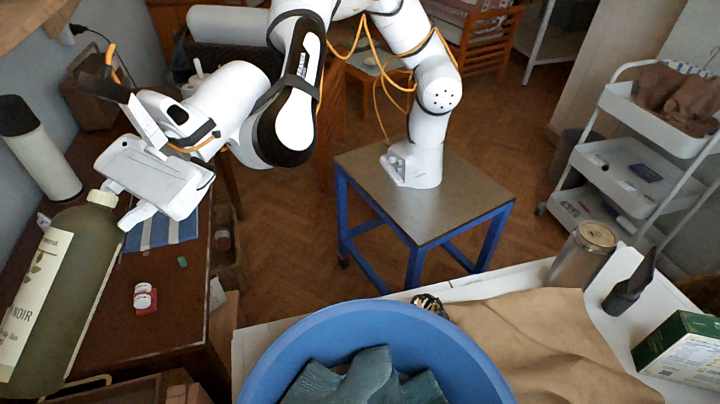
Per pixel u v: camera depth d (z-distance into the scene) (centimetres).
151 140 51.0
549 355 56.7
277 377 48.3
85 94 107.0
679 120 124.3
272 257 169.8
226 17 146.7
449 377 51.5
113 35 162.2
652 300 67.1
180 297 71.7
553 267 65.4
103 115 112.5
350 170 120.5
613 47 189.0
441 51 93.3
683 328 49.5
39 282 43.8
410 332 53.3
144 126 49.4
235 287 152.3
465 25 254.4
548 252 172.7
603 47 194.5
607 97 139.2
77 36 120.8
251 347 60.3
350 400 47.1
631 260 73.9
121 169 53.3
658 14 165.4
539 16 360.9
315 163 223.4
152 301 69.7
